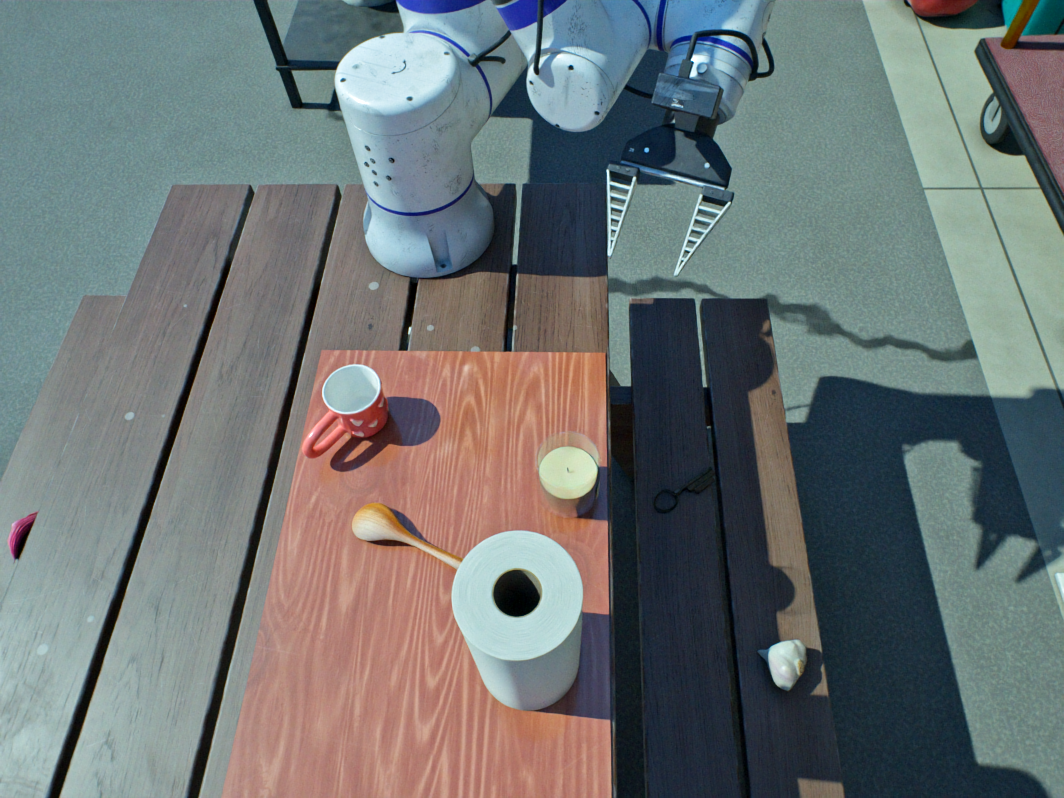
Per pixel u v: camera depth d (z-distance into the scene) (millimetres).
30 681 850
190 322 1110
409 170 986
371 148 967
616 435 1568
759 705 1075
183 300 1133
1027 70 2065
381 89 924
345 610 875
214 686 840
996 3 2626
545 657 627
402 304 1111
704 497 1245
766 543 1200
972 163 2224
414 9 986
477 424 997
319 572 900
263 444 998
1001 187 2169
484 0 978
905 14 2614
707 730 1061
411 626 862
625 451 1626
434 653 845
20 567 922
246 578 917
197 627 874
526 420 997
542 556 659
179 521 945
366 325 1094
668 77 788
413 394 1026
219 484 969
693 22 862
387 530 896
